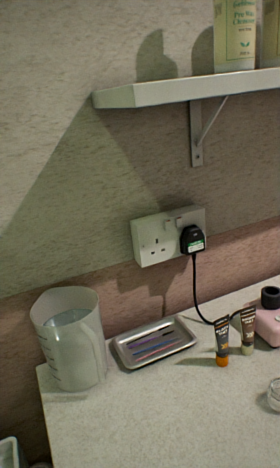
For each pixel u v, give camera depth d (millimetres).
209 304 746
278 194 758
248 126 662
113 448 467
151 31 526
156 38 533
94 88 522
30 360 646
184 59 563
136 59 532
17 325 609
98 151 559
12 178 519
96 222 602
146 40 528
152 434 479
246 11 453
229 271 780
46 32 470
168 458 445
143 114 568
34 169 528
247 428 471
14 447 571
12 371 638
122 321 703
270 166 720
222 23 466
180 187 647
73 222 584
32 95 491
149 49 535
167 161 617
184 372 577
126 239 639
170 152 613
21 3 447
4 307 587
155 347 638
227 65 484
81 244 605
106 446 470
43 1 456
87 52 500
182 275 726
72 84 507
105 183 583
